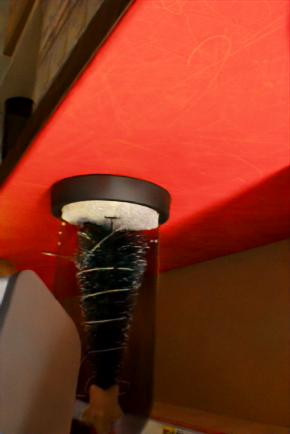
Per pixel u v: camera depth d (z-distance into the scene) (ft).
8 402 0.217
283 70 0.849
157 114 1.021
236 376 2.115
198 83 0.901
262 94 0.928
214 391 2.237
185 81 0.896
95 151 1.219
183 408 2.362
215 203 1.577
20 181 1.455
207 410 2.263
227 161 1.244
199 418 1.977
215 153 1.199
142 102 0.976
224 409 2.154
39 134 1.173
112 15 0.794
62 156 1.258
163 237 2.045
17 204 1.681
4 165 1.541
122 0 0.761
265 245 2.075
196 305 2.477
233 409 2.100
